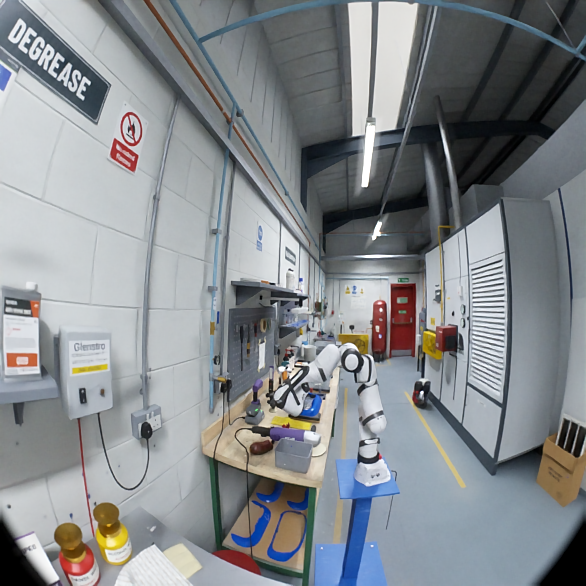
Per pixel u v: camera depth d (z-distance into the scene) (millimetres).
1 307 210
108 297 624
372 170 5923
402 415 3159
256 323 1805
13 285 284
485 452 1505
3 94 201
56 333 409
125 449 581
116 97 612
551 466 727
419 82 1874
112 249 650
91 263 560
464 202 3051
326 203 7694
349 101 3651
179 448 882
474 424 1877
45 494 218
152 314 836
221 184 1371
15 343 232
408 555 875
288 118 3579
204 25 1086
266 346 2142
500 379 1585
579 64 1447
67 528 195
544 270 1486
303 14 2226
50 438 307
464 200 3047
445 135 3252
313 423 1451
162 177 877
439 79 3052
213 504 982
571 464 506
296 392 1160
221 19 1445
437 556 771
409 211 7820
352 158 5335
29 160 323
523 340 1467
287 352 2683
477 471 1435
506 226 1700
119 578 211
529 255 1577
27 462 205
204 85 1122
